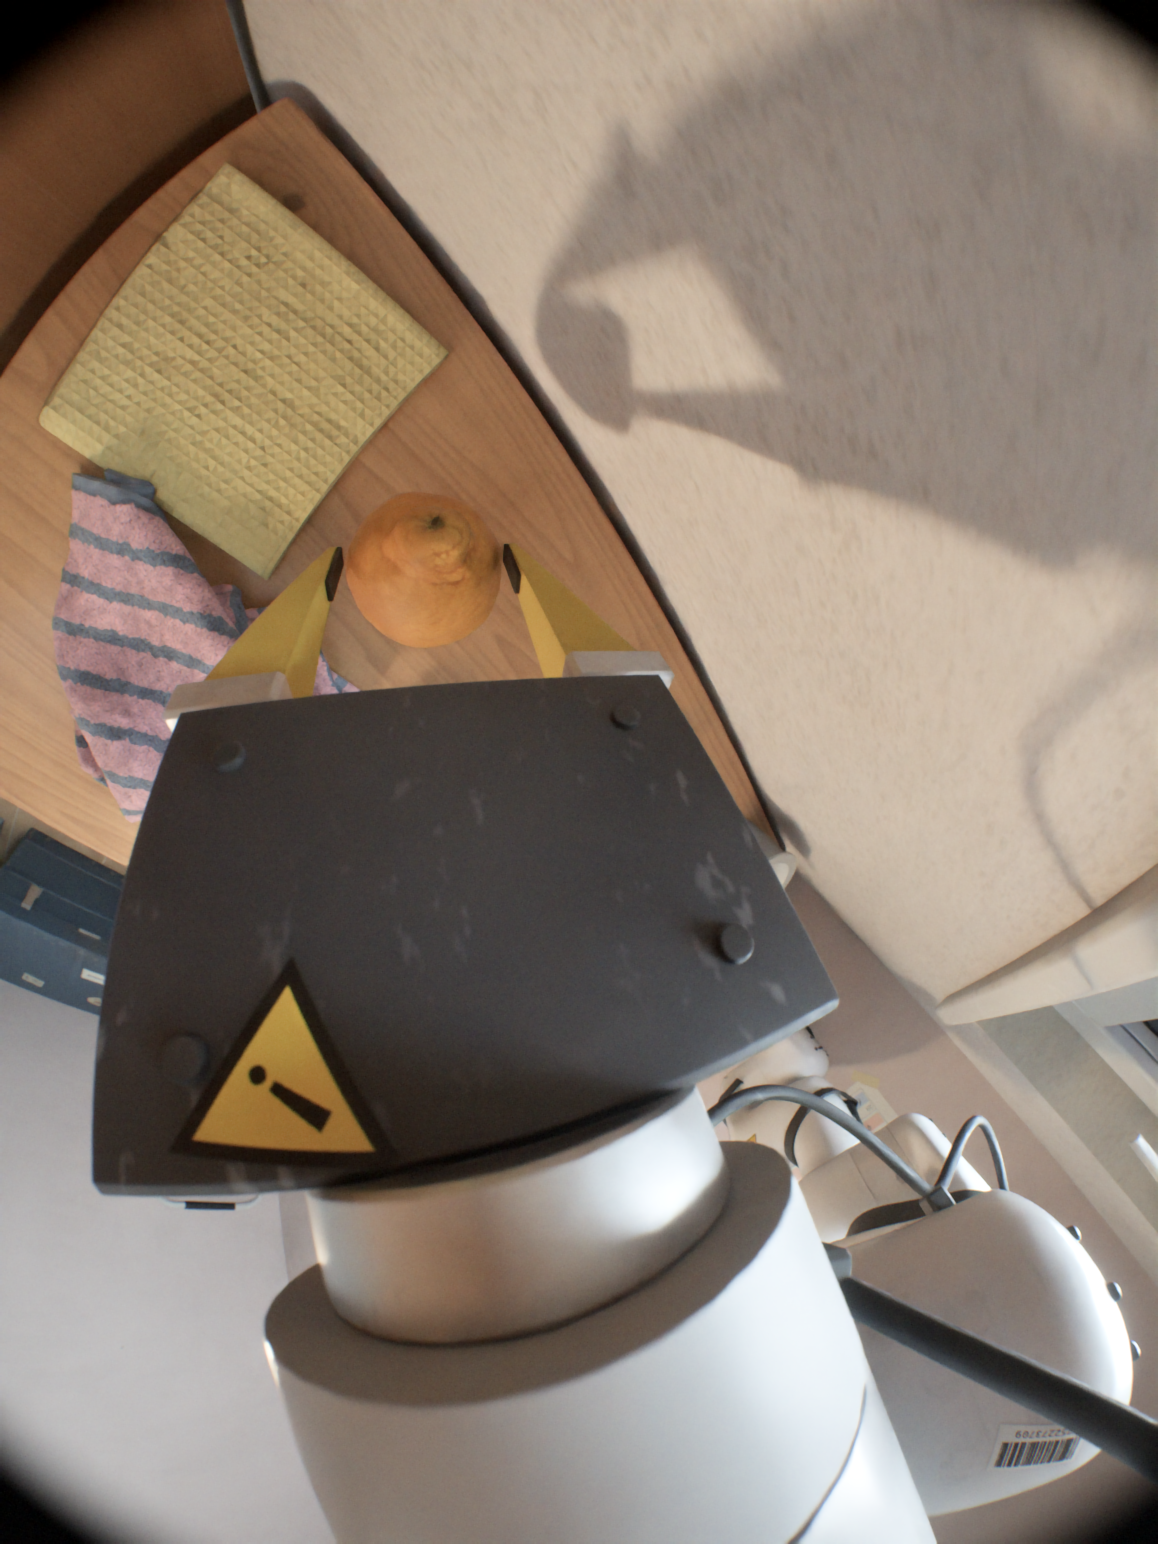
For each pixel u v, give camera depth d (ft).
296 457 0.587
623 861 0.220
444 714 0.258
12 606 0.434
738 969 0.194
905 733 0.641
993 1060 1.230
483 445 0.744
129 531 0.468
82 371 0.302
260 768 0.203
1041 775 0.400
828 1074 1.954
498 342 0.680
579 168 0.231
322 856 0.183
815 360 0.291
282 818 0.189
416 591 0.483
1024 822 0.477
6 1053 1.795
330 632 0.828
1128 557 0.177
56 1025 2.441
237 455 0.534
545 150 0.222
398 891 0.183
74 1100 2.156
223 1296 1.919
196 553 0.608
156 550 0.508
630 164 0.204
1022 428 0.190
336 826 0.195
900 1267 0.184
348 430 0.599
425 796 0.218
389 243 0.433
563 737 0.268
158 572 0.527
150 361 0.361
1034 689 0.344
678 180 0.200
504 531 0.870
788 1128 1.322
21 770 0.575
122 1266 1.445
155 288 0.291
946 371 0.206
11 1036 1.931
